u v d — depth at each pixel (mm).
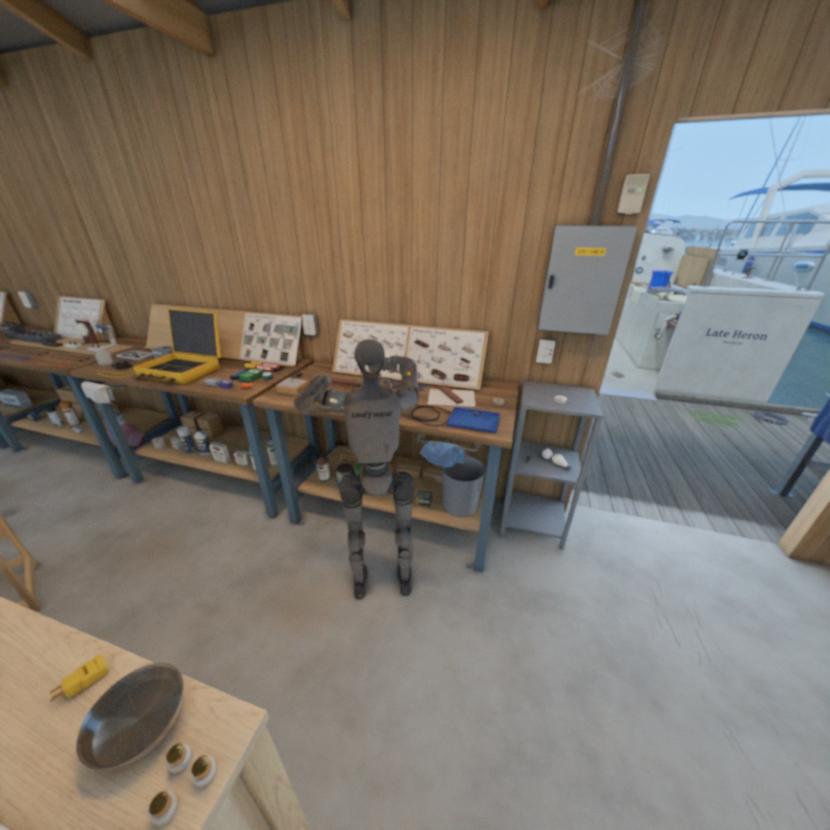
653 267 5787
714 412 3624
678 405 3762
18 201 2518
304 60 1638
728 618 1711
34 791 544
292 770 1225
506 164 1591
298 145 1810
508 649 1580
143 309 2631
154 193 2173
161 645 1587
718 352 3626
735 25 1225
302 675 1484
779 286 3553
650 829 1109
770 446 3065
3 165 2414
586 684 1461
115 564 1963
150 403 3107
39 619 780
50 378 3229
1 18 1839
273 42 1642
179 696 644
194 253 2282
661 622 1692
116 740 589
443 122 1589
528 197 1622
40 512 2313
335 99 1672
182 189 2107
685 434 3235
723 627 1673
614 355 5220
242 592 1818
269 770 676
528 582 1879
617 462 2843
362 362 1196
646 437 3185
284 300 2243
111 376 2071
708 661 1541
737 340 3532
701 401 3783
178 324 2198
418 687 1448
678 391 3903
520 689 1444
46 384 3448
